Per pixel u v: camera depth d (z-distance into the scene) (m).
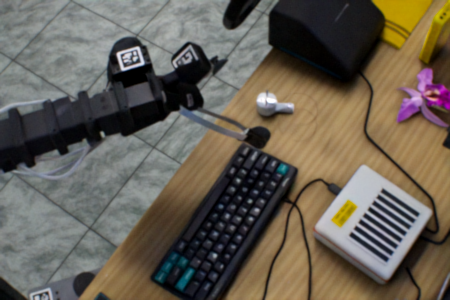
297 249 1.024
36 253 1.819
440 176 1.075
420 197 1.057
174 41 2.177
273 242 1.032
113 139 1.997
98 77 2.117
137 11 2.253
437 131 1.119
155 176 1.927
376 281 0.990
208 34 2.185
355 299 0.978
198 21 2.216
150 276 1.000
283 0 1.140
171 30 2.202
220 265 0.986
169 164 1.944
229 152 1.116
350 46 1.141
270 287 0.995
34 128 0.741
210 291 0.973
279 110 1.145
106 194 1.904
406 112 1.123
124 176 1.931
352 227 0.985
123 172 1.938
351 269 1.002
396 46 1.206
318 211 1.054
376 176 1.026
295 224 1.045
